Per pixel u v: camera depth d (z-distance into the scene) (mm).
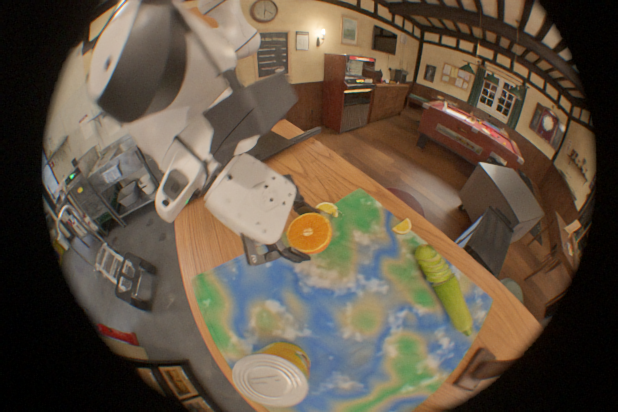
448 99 3769
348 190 406
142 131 109
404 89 3499
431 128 2324
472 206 1283
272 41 1749
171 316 594
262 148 502
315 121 3046
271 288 220
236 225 164
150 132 115
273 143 527
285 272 245
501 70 1945
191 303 167
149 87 53
